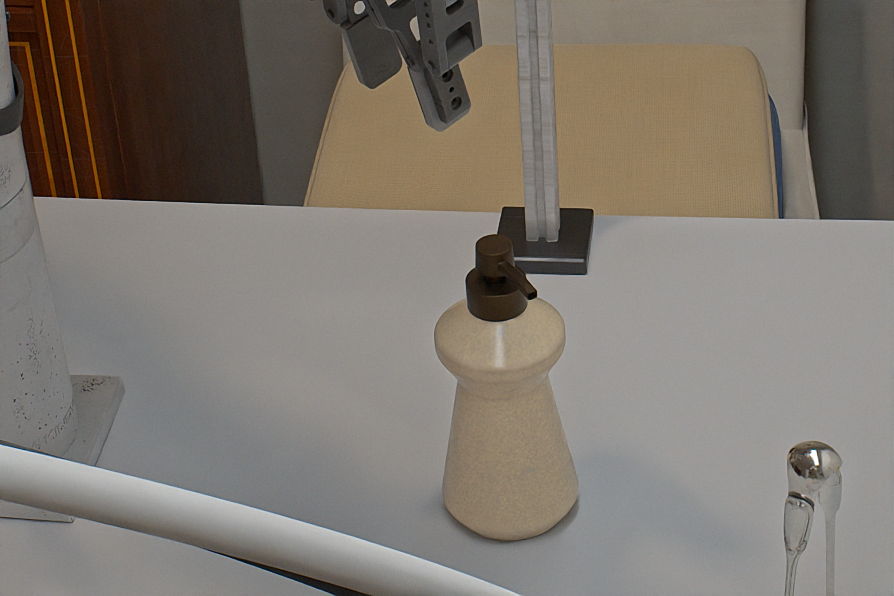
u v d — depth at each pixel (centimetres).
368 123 185.1
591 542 109.7
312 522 110.8
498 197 174.3
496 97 188.6
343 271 131.5
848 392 120.9
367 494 112.9
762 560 108.4
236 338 125.2
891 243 134.3
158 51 199.7
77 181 184.5
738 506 112.2
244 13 234.1
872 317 127.3
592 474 114.6
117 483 19.6
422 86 92.9
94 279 130.3
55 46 177.8
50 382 111.0
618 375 122.4
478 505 108.1
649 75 192.2
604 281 130.7
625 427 118.2
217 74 222.0
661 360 123.7
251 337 125.3
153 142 198.3
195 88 213.3
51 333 110.7
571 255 131.1
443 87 92.8
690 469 115.0
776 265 132.2
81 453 113.3
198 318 126.9
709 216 172.0
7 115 101.9
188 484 113.3
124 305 127.9
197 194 214.3
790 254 133.3
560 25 205.6
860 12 230.8
